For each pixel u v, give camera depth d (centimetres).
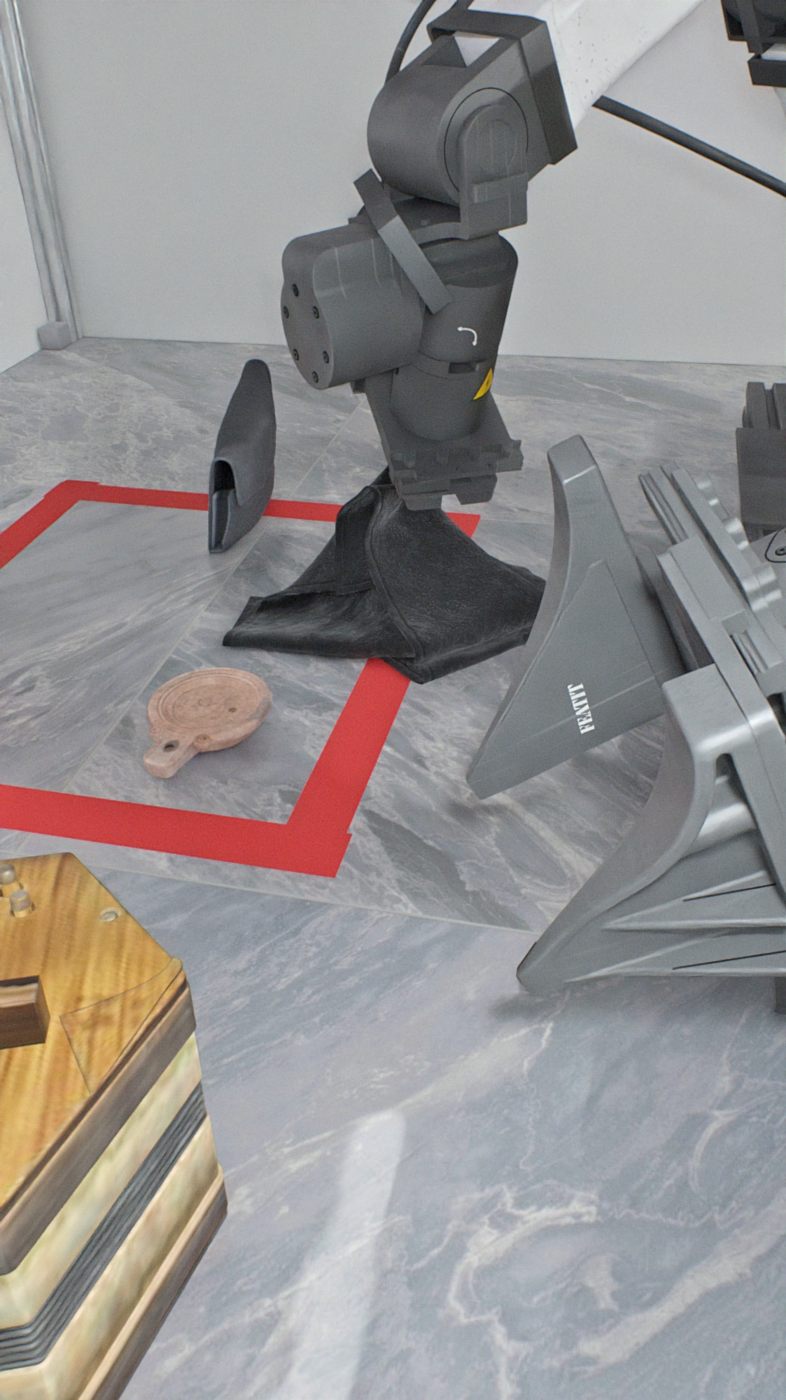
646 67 108.9
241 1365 36.2
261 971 50.4
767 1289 37.7
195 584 82.5
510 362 126.1
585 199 117.0
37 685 71.3
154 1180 34.0
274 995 49.2
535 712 33.6
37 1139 28.5
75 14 118.5
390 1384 35.6
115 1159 31.5
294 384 121.6
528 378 121.0
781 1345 36.2
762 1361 35.8
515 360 126.6
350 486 97.2
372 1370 35.9
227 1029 47.7
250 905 54.0
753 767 21.4
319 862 56.4
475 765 34.8
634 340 124.1
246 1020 48.1
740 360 122.6
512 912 53.1
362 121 117.8
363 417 112.0
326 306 51.3
